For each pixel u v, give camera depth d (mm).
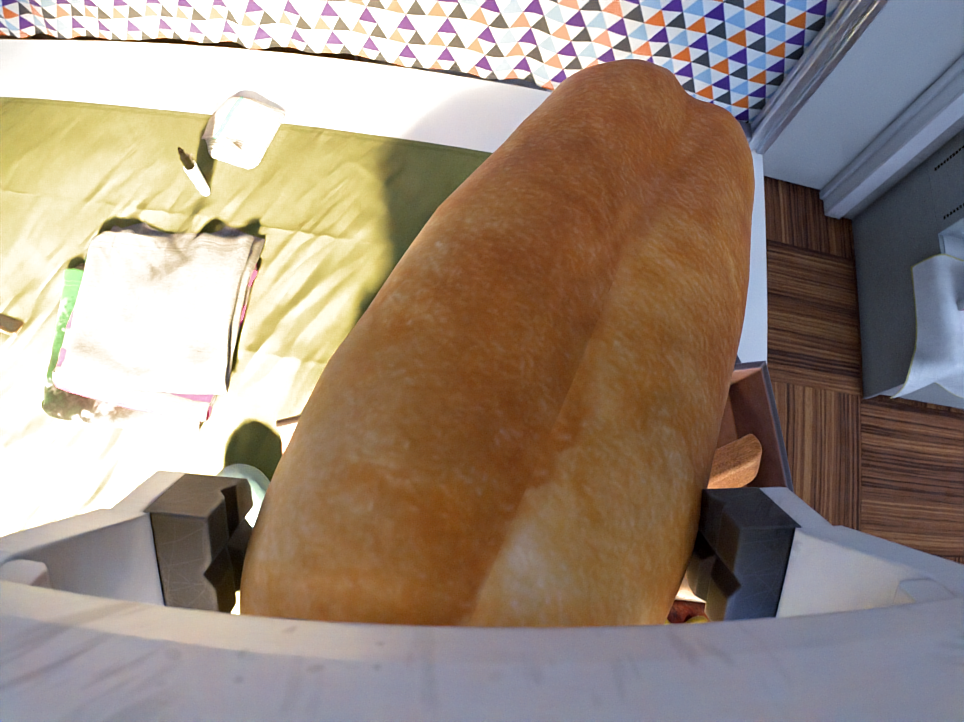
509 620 69
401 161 747
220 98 754
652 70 122
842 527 77
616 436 82
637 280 96
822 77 645
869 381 1635
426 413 76
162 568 75
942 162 1406
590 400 84
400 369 80
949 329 1327
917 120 1381
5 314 642
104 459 608
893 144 1483
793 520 80
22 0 699
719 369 100
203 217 695
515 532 74
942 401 1596
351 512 70
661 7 638
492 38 724
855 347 1699
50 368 615
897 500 1573
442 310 85
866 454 1605
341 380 83
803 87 676
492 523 73
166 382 606
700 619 306
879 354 1606
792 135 1626
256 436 634
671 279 98
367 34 748
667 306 95
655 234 102
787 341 1681
